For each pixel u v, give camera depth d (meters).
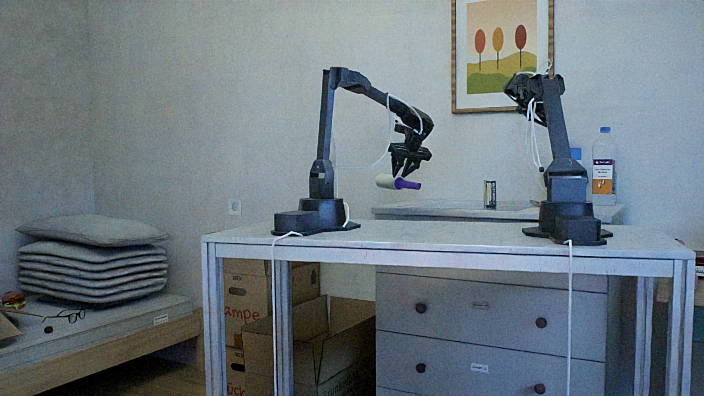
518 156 2.272
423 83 2.445
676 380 1.185
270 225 1.723
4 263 3.064
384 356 2.068
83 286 2.746
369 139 2.587
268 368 2.133
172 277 3.248
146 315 2.804
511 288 1.830
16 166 3.109
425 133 1.803
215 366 1.514
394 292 2.033
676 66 1.984
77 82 3.415
